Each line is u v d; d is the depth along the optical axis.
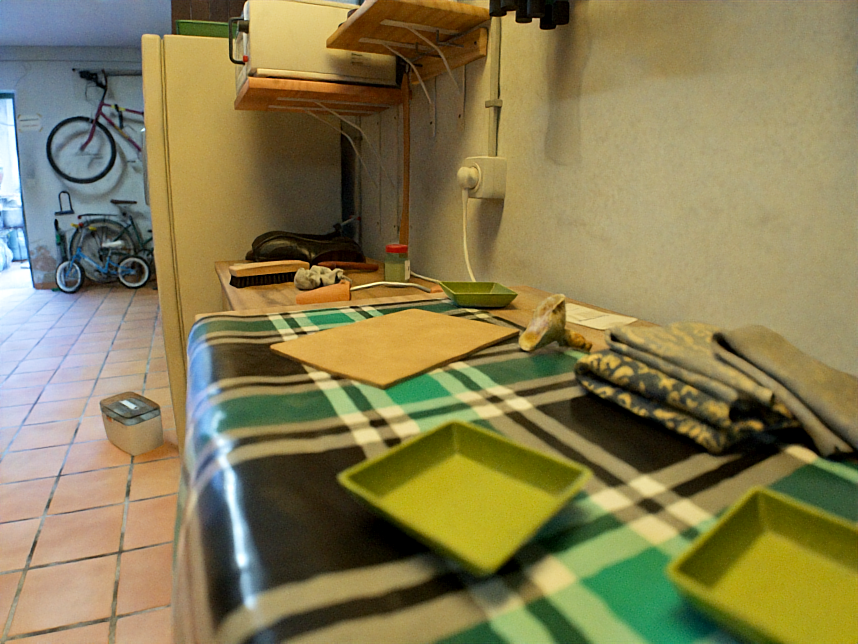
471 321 0.556
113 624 1.065
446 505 0.227
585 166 0.687
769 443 0.291
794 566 0.180
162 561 1.289
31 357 2.844
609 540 0.211
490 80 0.841
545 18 0.670
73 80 4.565
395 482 0.241
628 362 0.342
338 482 0.254
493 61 0.831
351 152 1.594
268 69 1.011
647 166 0.592
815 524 0.190
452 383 0.385
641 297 0.622
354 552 0.201
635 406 0.328
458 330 0.517
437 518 0.218
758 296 0.483
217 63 1.339
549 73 0.730
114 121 4.829
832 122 0.399
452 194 1.032
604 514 0.229
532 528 0.189
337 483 0.253
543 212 0.779
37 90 4.437
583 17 0.654
